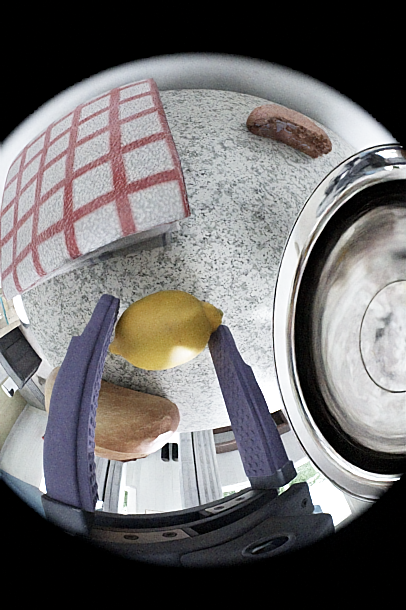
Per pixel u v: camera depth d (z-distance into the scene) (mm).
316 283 106
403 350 66
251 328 128
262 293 118
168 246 99
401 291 79
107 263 97
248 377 74
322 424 53
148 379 136
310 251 99
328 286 109
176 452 1164
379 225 52
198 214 93
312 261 101
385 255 73
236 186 87
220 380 84
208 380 144
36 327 103
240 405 64
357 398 68
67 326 108
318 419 57
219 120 57
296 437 53
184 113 51
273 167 80
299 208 95
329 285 109
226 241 101
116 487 147
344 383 83
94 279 99
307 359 91
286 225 100
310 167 77
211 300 116
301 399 72
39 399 1298
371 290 124
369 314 140
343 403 63
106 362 125
